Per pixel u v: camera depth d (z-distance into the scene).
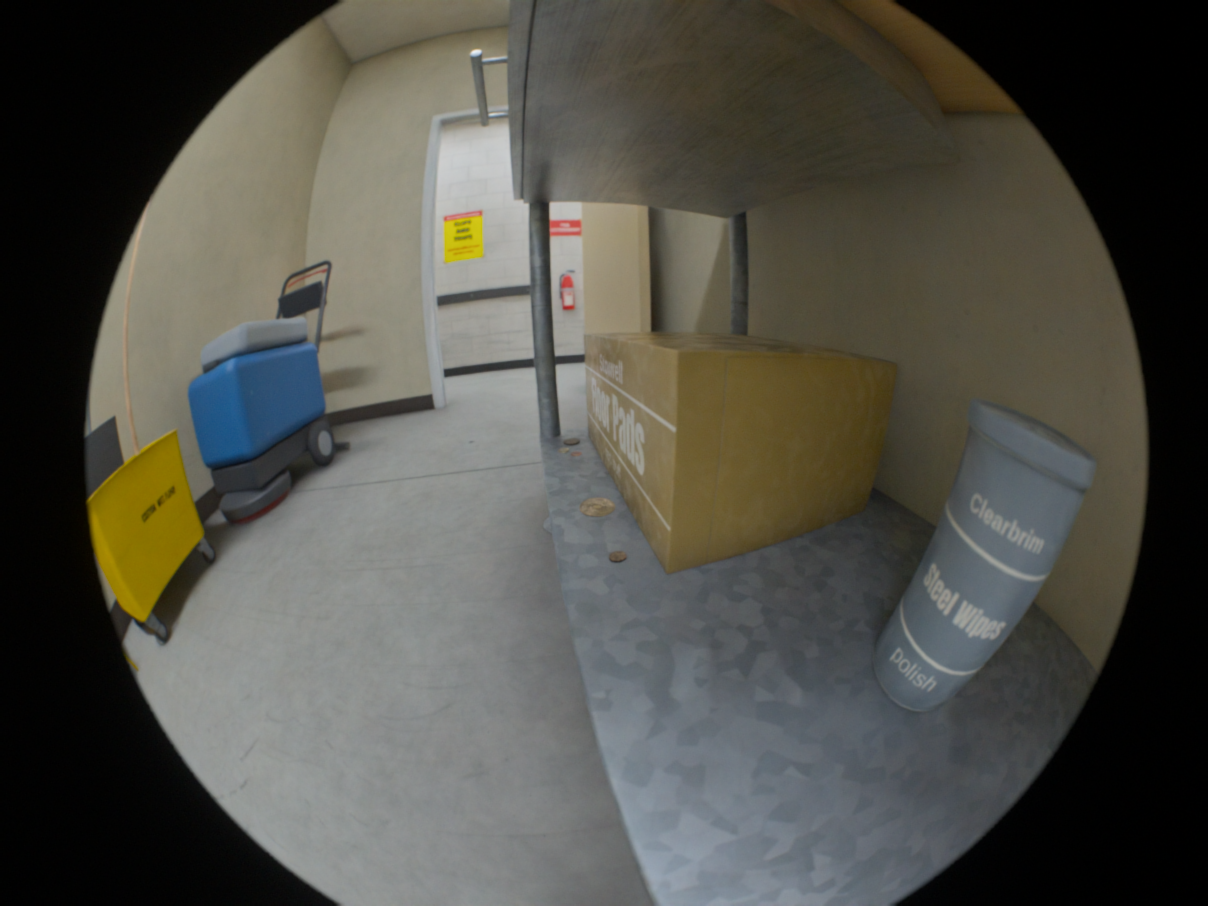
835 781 0.094
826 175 0.282
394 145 1.130
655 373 0.264
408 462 1.114
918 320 0.323
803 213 0.476
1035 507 0.059
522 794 0.222
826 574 0.270
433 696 0.333
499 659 0.413
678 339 0.348
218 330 0.625
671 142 0.278
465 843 0.140
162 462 0.226
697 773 0.124
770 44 0.079
